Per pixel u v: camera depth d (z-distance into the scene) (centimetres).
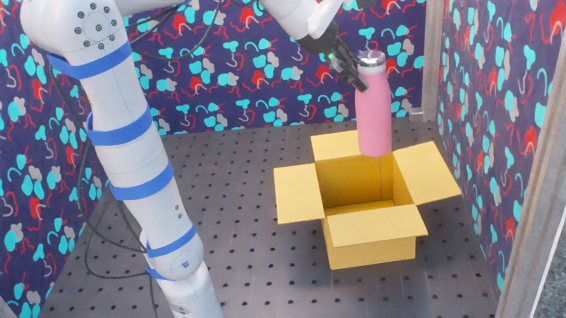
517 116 81.7
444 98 137.1
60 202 122.4
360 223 97.1
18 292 104.2
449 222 117.5
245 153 151.7
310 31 78.1
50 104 121.0
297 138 155.0
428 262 108.6
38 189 113.8
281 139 155.4
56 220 120.1
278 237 120.8
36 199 112.8
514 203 86.1
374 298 102.8
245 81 151.6
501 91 88.8
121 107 61.2
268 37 142.0
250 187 137.9
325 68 147.4
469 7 105.5
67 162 126.8
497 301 98.3
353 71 86.1
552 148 60.3
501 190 92.8
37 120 115.3
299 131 157.8
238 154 151.8
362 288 105.3
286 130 159.2
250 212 129.5
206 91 154.6
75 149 131.1
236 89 153.6
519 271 75.1
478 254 108.6
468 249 110.1
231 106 157.6
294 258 114.6
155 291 111.9
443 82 136.9
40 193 114.5
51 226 117.9
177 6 71.1
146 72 151.4
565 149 61.3
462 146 120.5
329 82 150.3
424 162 110.0
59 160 123.3
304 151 148.6
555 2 64.6
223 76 150.9
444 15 129.6
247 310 104.5
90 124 65.6
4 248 100.9
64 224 123.5
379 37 140.3
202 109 158.9
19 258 105.4
